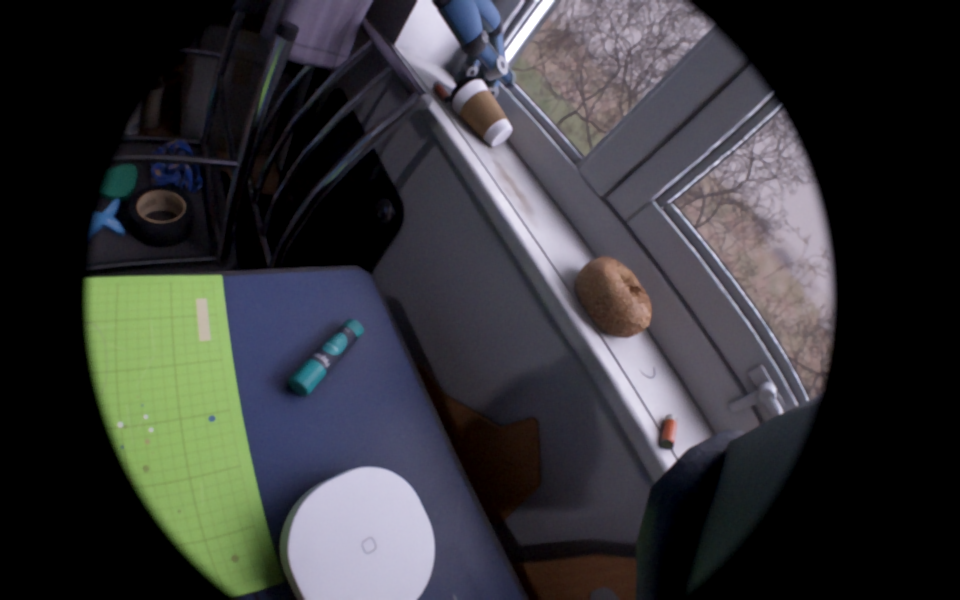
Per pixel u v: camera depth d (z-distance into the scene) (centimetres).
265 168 58.8
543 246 42.2
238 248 64.8
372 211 66.1
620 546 37.2
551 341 42.0
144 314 26.6
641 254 46.7
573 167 52.6
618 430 36.8
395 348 41.6
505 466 47.7
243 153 40.3
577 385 40.0
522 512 48.1
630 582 31.6
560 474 42.8
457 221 51.6
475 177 43.7
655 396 36.9
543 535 45.6
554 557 44.5
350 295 42.2
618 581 32.6
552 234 46.4
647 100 43.3
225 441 25.5
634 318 35.0
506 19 57.5
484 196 42.9
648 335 46.3
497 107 49.3
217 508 22.4
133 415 22.1
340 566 22.2
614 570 32.9
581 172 51.7
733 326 39.8
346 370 36.1
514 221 41.4
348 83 71.6
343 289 42.1
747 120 36.3
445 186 52.7
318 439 30.4
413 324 62.5
